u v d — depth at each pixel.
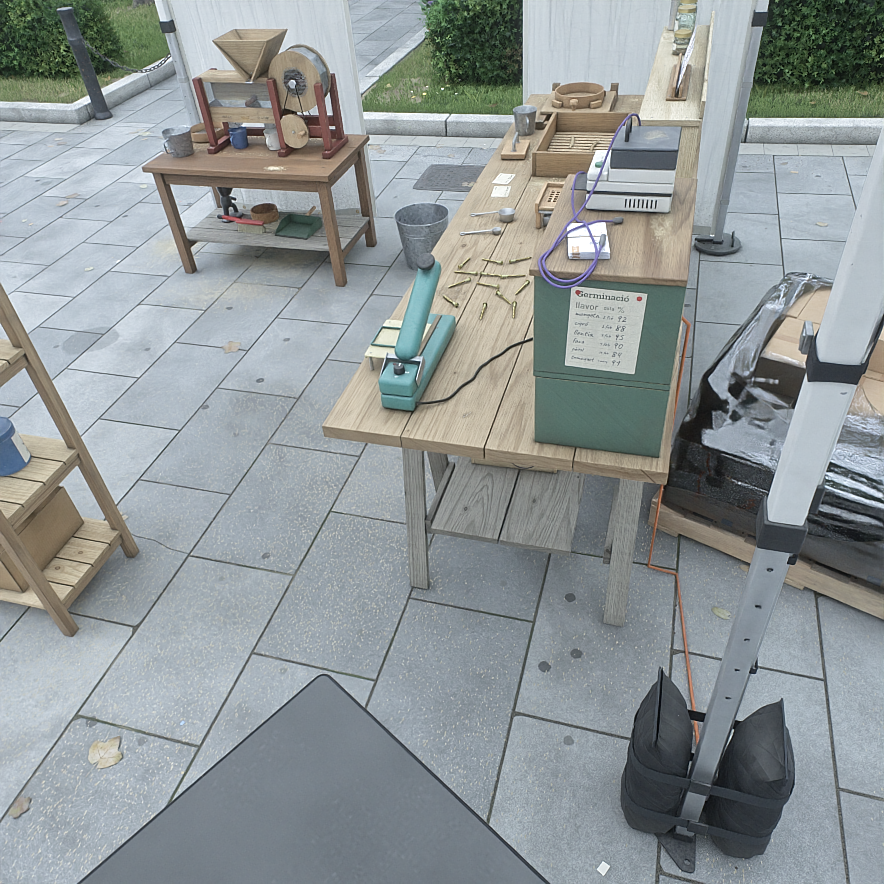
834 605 2.222
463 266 2.183
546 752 1.943
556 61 3.629
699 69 2.556
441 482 2.336
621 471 1.501
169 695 2.150
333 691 1.280
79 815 1.910
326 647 2.233
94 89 6.313
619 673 2.100
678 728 1.548
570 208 1.479
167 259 4.311
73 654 2.282
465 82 6.076
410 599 2.345
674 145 1.356
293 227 4.078
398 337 1.681
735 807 1.576
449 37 5.931
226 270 4.158
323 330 3.606
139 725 2.086
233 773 1.184
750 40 3.337
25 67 7.168
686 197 1.477
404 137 5.604
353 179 4.343
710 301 3.554
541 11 3.507
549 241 1.377
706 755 1.496
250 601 2.385
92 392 3.341
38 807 1.934
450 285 2.091
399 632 2.254
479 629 2.242
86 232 4.679
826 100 5.181
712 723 1.419
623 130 1.434
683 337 3.341
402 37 7.974
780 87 5.427
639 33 3.463
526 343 1.853
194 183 3.784
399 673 2.148
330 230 3.718
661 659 2.124
